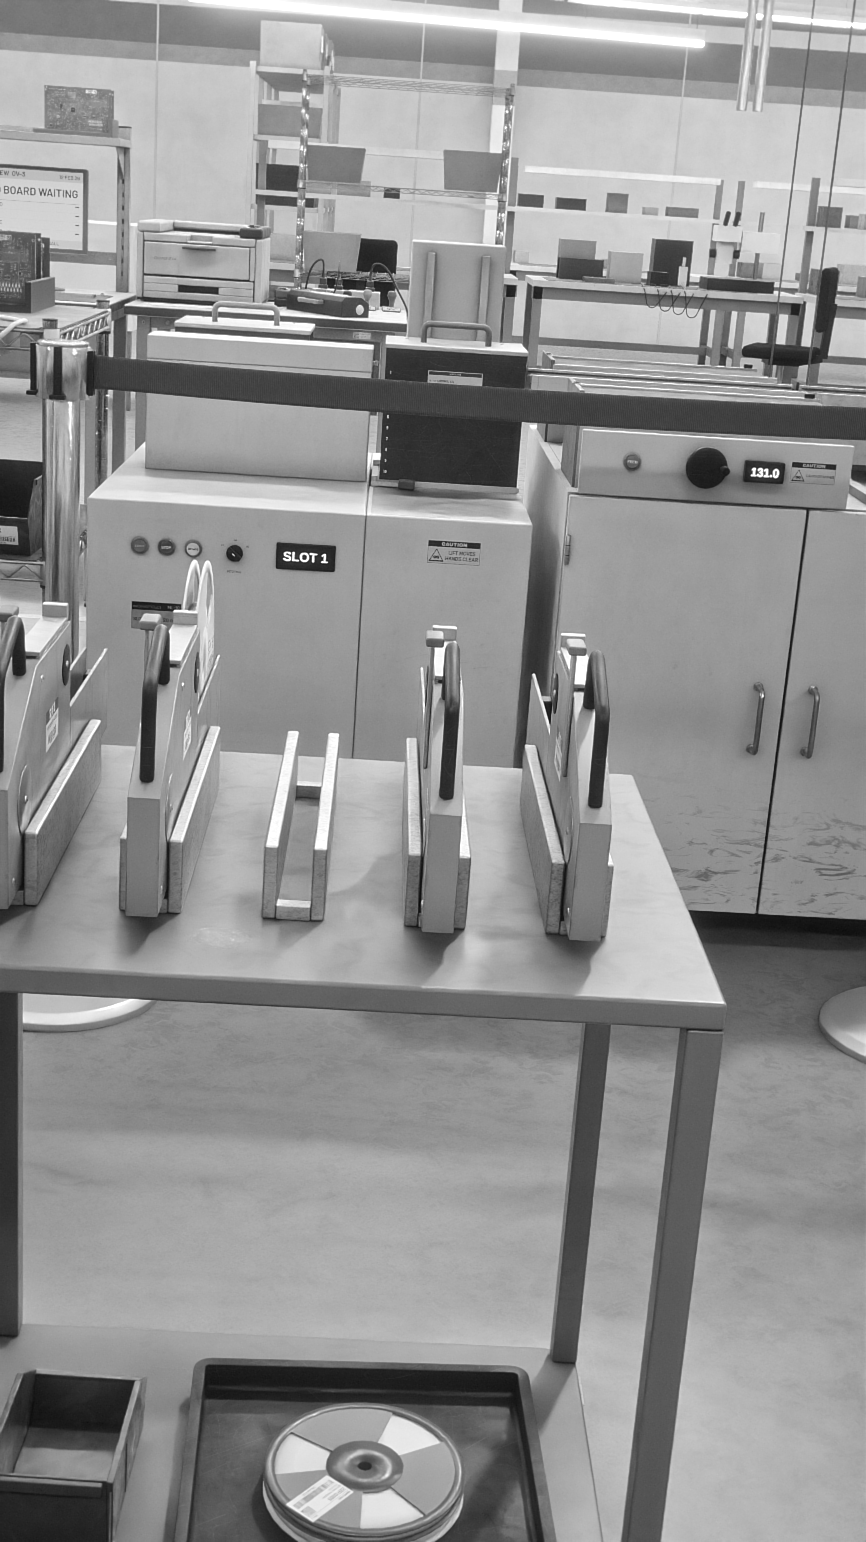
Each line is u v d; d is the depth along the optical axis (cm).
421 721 151.3
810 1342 215.2
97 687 158.0
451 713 121.1
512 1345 210.9
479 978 121.2
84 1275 218.8
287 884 135.4
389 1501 158.3
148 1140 250.5
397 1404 174.7
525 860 143.6
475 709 319.1
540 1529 156.7
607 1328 215.3
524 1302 219.3
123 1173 241.8
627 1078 277.6
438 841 122.2
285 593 312.5
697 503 304.0
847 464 302.3
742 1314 219.8
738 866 323.1
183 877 128.7
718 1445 196.1
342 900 133.0
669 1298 126.4
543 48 1696.7
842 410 268.9
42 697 131.6
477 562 311.3
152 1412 171.8
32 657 130.9
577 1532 160.0
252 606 313.1
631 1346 212.2
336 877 137.4
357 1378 175.8
